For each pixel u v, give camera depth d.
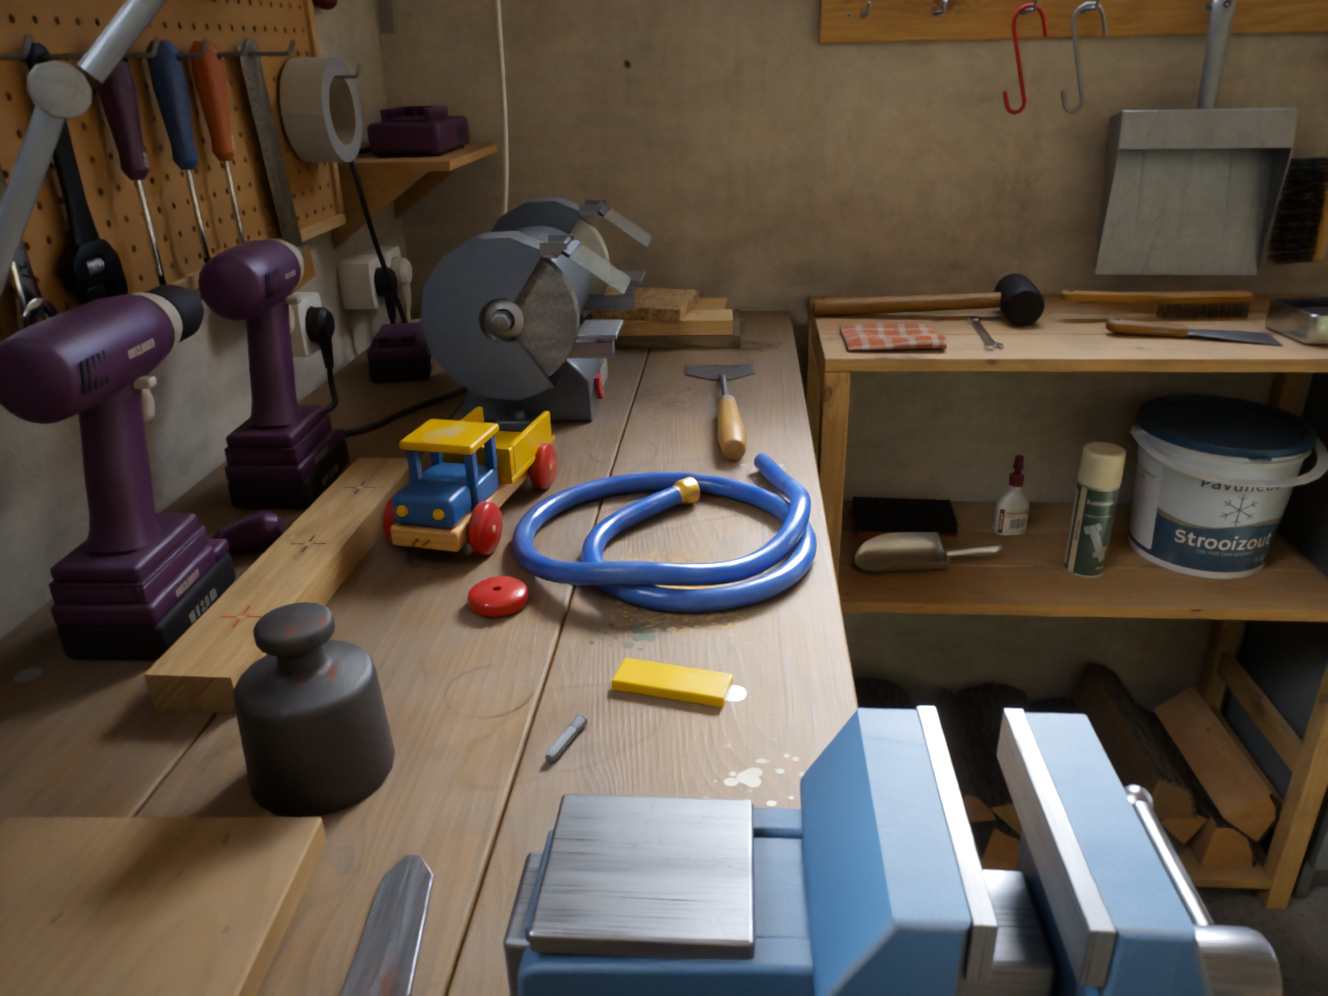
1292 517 1.599
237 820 0.510
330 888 0.491
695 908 0.348
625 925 0.342
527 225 1.188
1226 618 1.351
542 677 0.653
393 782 0.561
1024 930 0.361
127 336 0.648
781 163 1.474
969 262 1.515
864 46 1.399
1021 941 0.356
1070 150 1.437
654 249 1.541
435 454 0.848
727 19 1.397
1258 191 1.385
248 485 0.891
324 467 0.933
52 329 0.601
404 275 1.381
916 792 0.352
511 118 1.475
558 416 1.097
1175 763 1.648
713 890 0.356
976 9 1.352
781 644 0.682
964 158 1.452
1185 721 1.719
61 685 0.655
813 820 0.383
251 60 0.994
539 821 0.530
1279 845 1.522
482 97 1.465
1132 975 0.301
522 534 0.806
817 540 0.824
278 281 0.852
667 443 1.035
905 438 1.643
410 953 0.449
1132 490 1.653
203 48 0.825
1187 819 1.555
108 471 0.661
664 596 0.715
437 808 0.541
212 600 0.739
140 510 0.680
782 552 0.763
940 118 1.432
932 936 0.301
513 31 1.424
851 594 1.402
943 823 0.338
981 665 1.819
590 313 1.270
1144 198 1.406
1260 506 1.361
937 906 0.305
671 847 0.375
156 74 0.826
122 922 0.451
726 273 1.549
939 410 1.618
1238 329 1.320
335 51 1.290
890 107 1.430
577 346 1.027
